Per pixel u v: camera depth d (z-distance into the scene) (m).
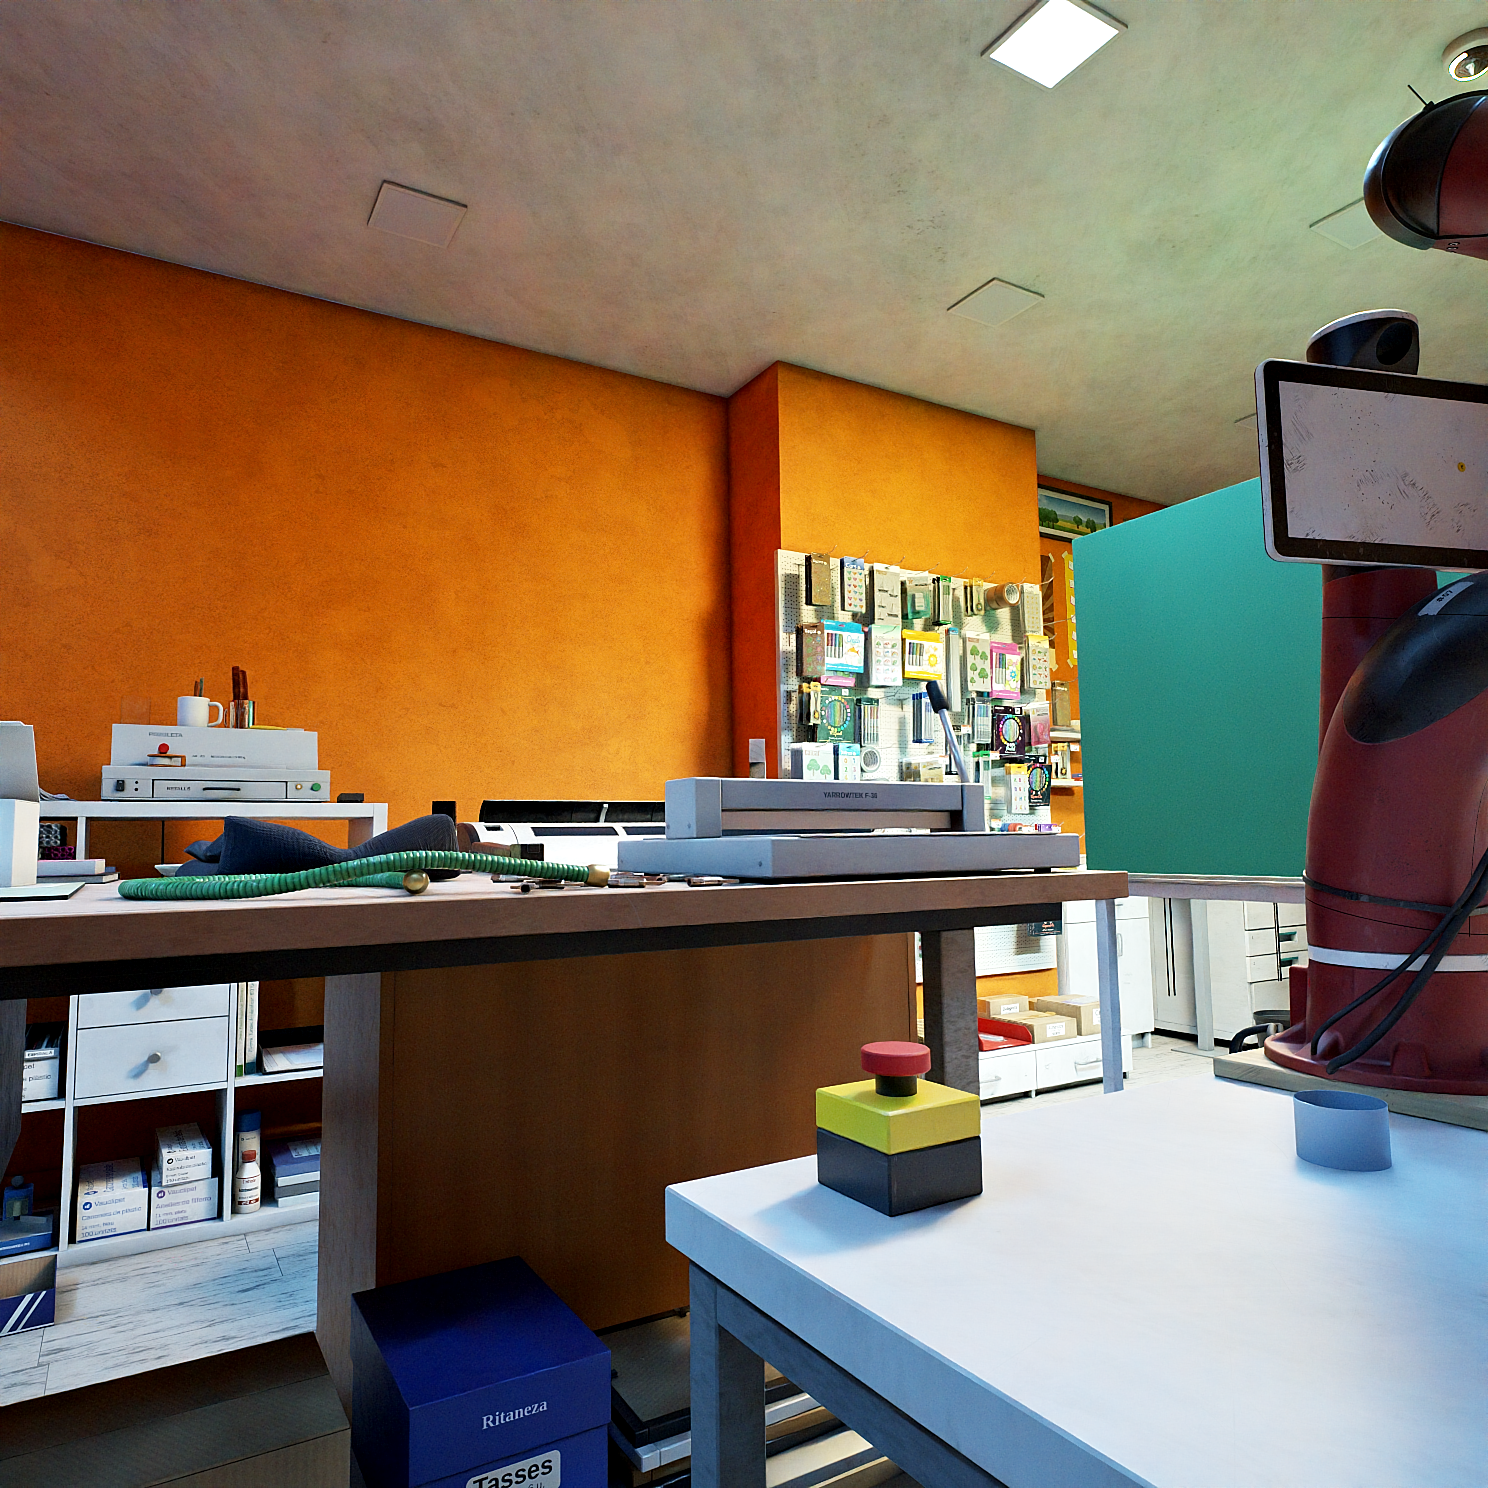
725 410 4.386
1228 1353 0.394
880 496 4.273
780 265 3.392
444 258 3.323
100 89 2.564
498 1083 1.379
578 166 2.881
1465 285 3.579
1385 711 0.751
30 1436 0.949
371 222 3.107
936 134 2.772
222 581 3.319
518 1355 1.062
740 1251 0.522
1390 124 2.759
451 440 3.752
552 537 3.926
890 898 1.130
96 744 3.102
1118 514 5.683
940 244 3.285
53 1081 2.496
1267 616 2.346
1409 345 0.866
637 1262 1.459
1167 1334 0.410
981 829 1.473
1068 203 3.083
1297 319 3.798
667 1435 1.118
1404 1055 0.747
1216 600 2.460
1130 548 2.683
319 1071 2.782
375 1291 1.220
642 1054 1.490
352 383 3.585
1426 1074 0.728
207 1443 0.933
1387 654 0.756
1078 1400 0.363
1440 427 0.843
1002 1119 0.726
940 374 4.205
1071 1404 0.360
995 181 2.974
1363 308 3.726
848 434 4.212
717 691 4.249
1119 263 3.409
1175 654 2.554
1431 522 0.831
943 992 1.244
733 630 4.285
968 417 4.579
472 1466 0.989
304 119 2.680
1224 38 2.453
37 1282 2.321
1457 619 0.726
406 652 3.604
